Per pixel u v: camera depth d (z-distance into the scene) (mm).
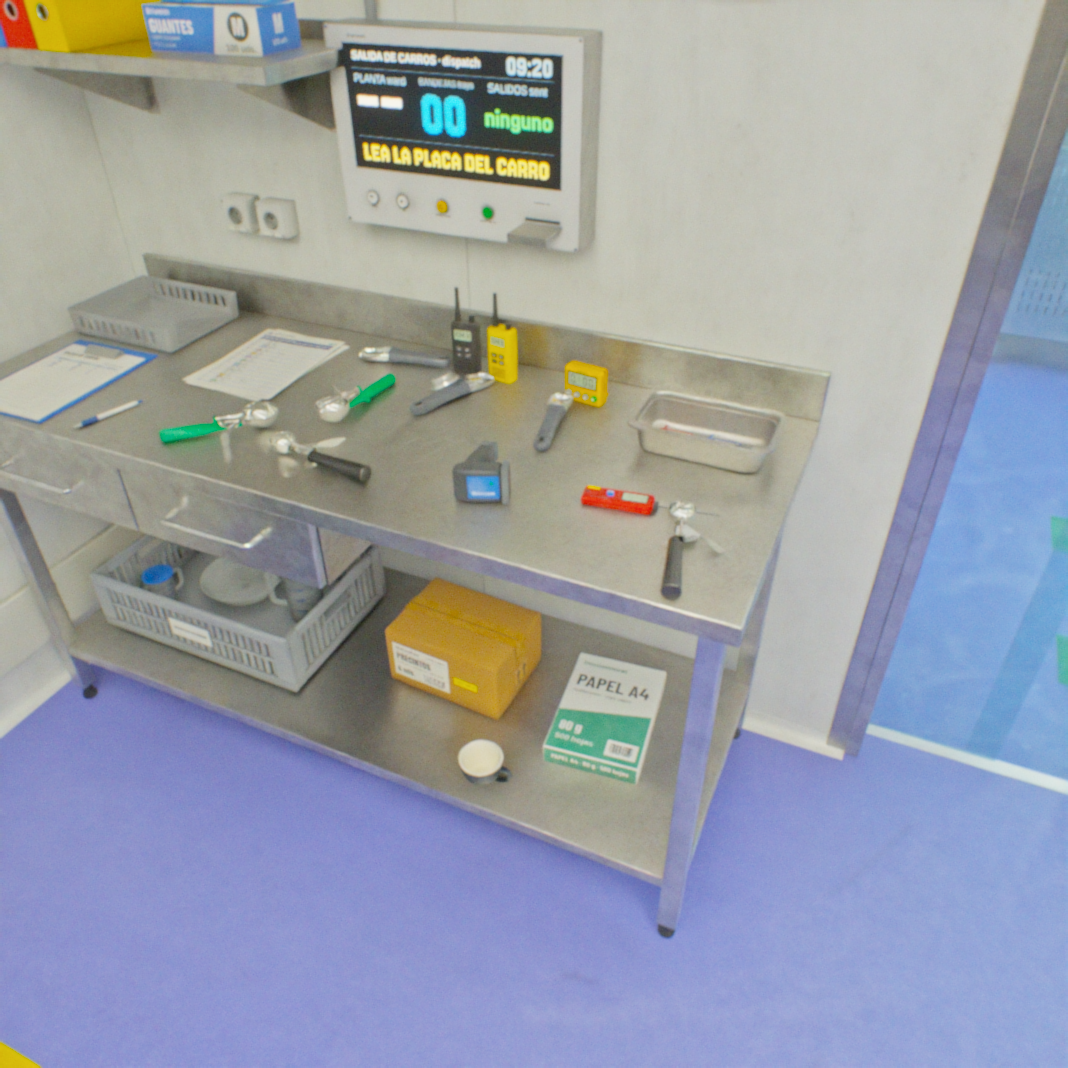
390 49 1571
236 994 1691
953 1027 1635
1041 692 2316
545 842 1958
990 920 1804
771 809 2025
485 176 1629
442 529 1402
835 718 2109
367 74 1615
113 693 2332
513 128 1556
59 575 2271
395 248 1905
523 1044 1615
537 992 1691
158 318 2100
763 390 1693
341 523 1444
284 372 1858
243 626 1998
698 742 1411
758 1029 1634
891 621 1885
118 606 2186
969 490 3098
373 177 1730
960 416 1583
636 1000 1678
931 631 2509
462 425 1676
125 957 1751
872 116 1393
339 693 2058
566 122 1512
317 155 1859
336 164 1851
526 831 1774
